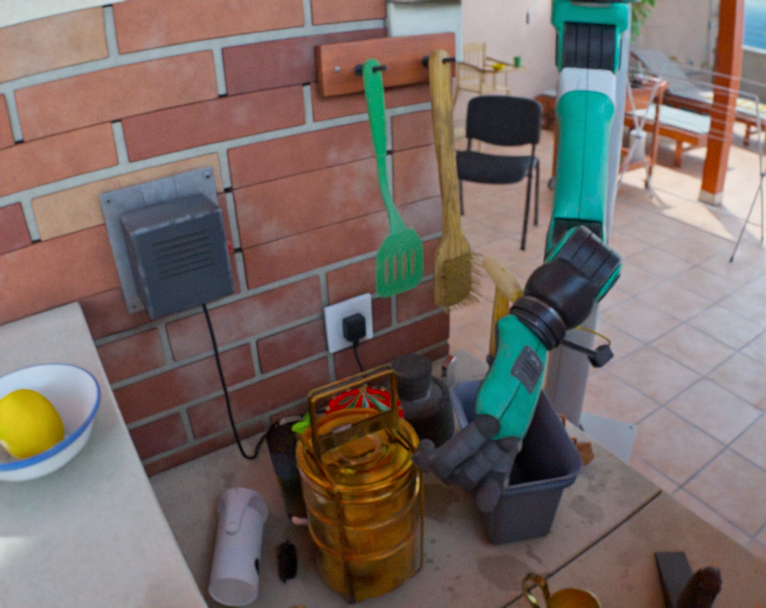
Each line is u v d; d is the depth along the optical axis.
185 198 0.767
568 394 1.668
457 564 0.767
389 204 0.860
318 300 0.970
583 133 1.018
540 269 0.640
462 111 5.795
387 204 0.860
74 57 0.638
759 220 3.919
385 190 0.859
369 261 0.992
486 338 2.819
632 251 3.544
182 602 0.378
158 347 0.852
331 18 0.786
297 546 0.806
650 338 2.738
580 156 1.007
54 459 0.451
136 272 0.733
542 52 6.019
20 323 0.715
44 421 0.475
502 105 3.704
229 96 0.762
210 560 0.787
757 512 1.791
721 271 3.277
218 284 0.772
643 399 2.365
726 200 4.262
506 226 3.937
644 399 2.364
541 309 0.616
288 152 0.837
